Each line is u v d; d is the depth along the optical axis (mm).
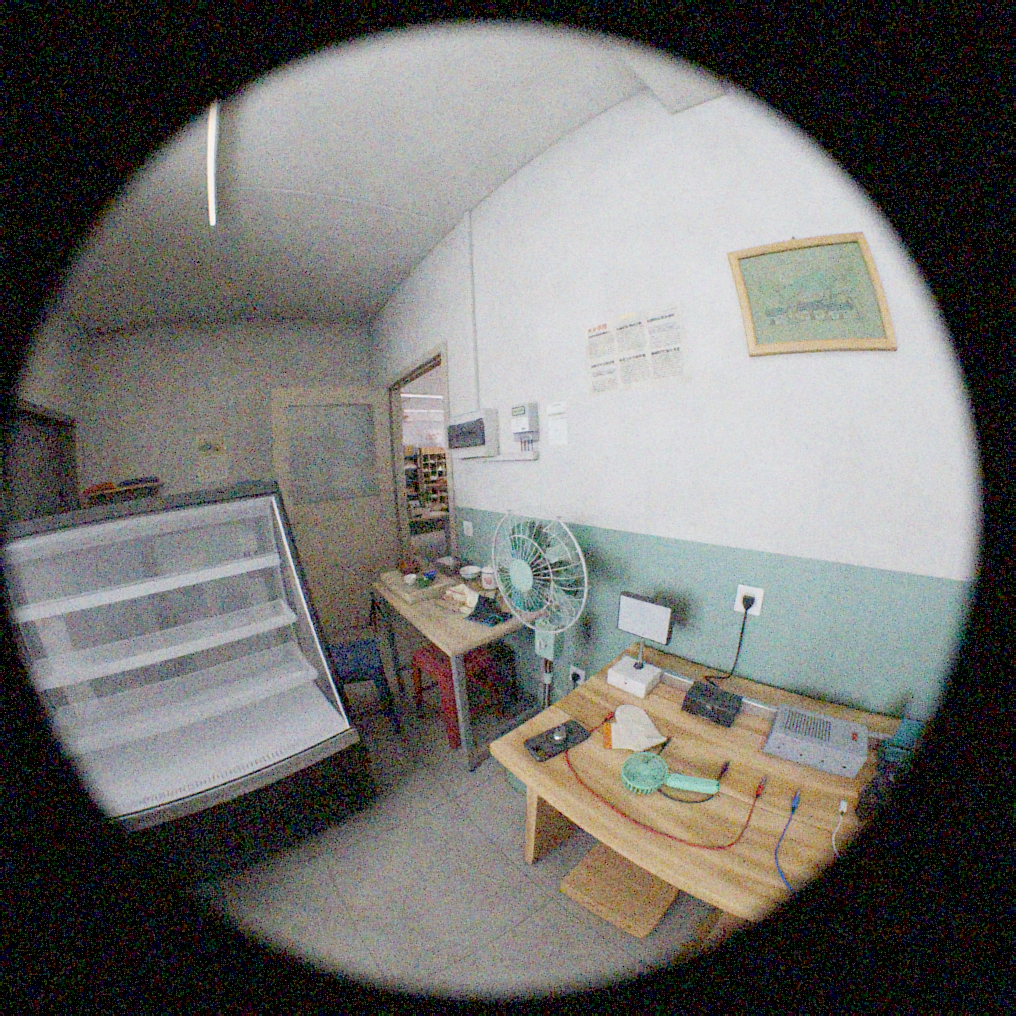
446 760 1264
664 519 959
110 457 1578
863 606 461
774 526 677
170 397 1897
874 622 429
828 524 549
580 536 1249
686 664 869
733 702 592
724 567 806
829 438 523
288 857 622
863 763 245
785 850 208
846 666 482
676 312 793
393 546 2812
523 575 939
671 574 954
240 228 1115
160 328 1691
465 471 1839
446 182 1186
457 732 1352
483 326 1537
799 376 556
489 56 414
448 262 1708
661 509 964
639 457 1003
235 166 666
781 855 203
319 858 660
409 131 792
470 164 1060
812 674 566
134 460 1745
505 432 1523
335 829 812
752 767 427
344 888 558
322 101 504
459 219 1533
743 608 753
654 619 776
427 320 1990
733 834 296
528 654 1597
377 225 1483
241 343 2234
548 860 722
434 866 708
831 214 308
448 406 1884
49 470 992
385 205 1309
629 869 566
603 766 557
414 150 921
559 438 1268
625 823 400
